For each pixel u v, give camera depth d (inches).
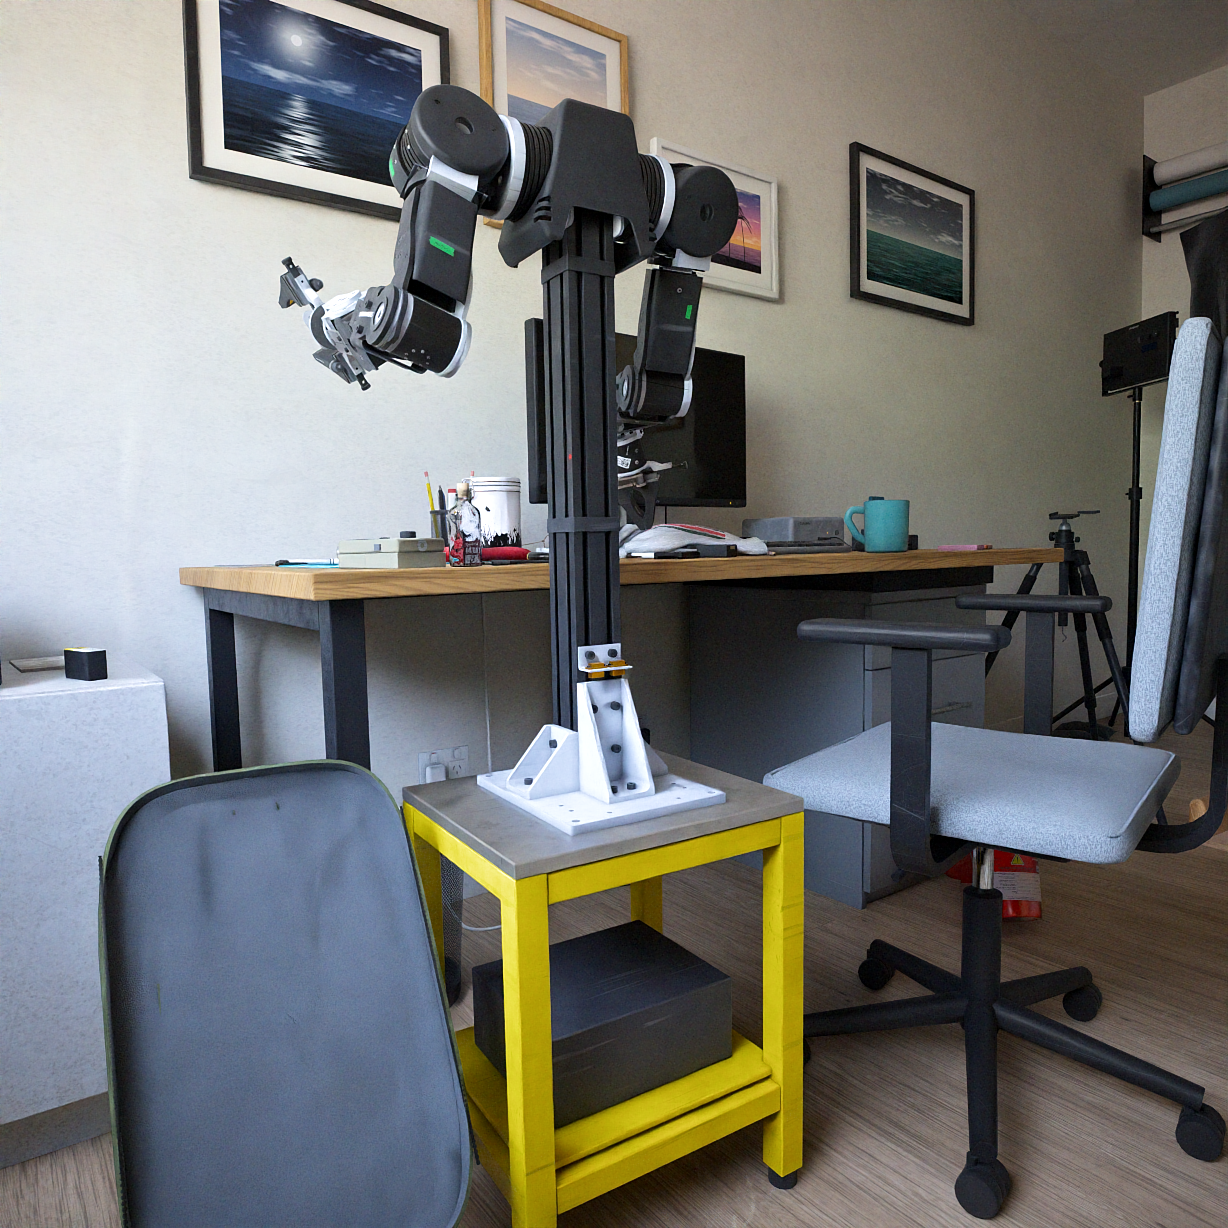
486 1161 35.77
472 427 73.37
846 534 102.82
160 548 59.81
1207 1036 51.31
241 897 33.62
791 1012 39.31
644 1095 38.03
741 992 58.15
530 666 78.02
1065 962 61.04
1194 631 33.90
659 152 81.75
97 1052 42.66
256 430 63.14
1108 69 134.44
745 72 89.51
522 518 76.71
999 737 51.23
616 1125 36.06
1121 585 146.21
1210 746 122.51
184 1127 29.08
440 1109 32.23
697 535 59.91
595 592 39.14
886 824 42.04
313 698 66.66
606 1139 35.20
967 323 113.18
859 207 99.10
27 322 54.51
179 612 60.75
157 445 59.35
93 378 56.86
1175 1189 39.17
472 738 74.96
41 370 55.11
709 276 86.66
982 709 78.38
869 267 101.19
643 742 41.01
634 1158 35.16
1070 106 128.65
